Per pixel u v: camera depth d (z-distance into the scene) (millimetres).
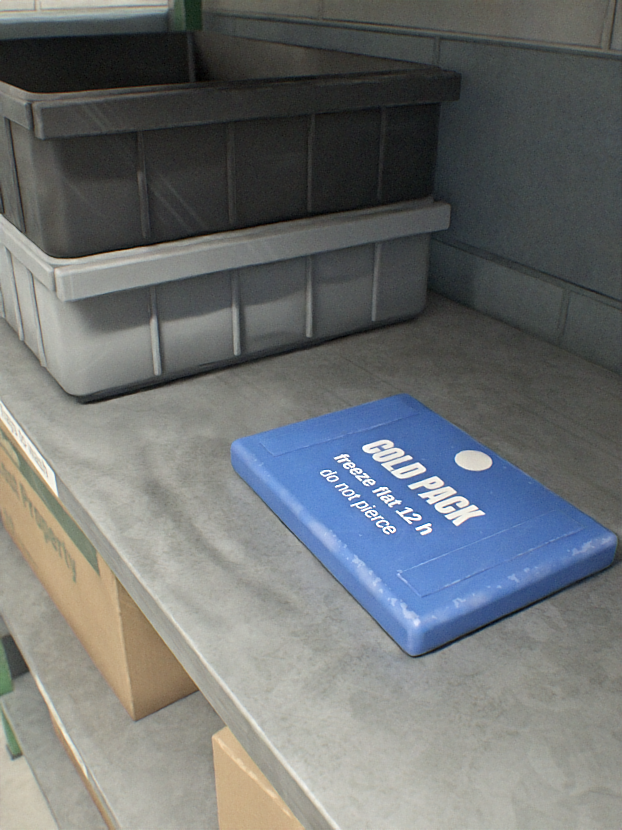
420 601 416
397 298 770
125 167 576
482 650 420
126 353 638
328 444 549
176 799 783
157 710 875
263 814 608
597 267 721
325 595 456
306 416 634
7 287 723
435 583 426
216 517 519
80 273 576
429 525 471
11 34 1120
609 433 616
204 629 432
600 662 413
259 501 535
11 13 1108
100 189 573
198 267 626
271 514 522
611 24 644
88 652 939
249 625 435
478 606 420
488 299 843
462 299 875
